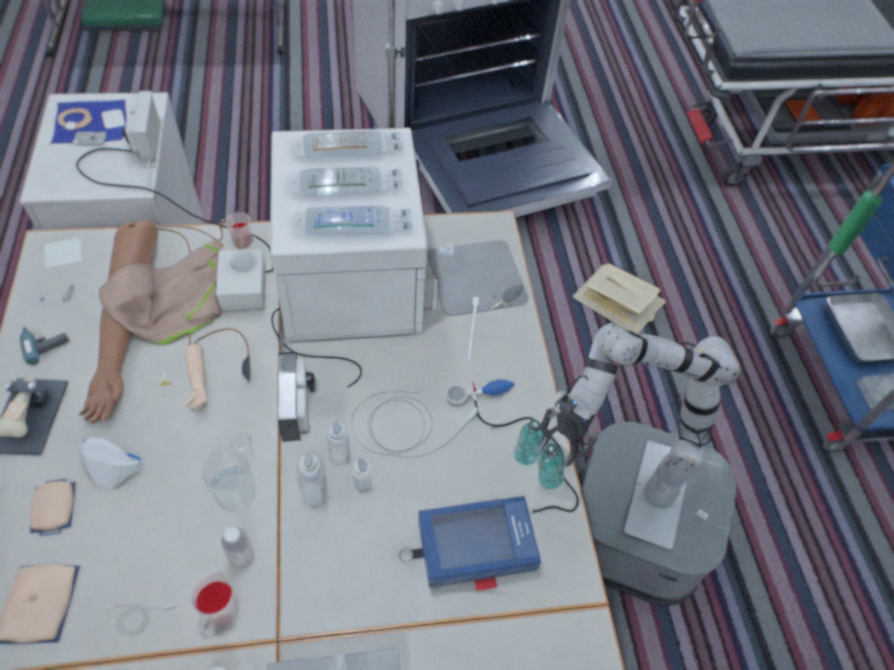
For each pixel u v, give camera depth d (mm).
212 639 1686
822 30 3282
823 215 3713
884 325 3037
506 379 2143
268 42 4231
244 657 1669
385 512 1887
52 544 1786
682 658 2446
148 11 4201
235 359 2120
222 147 3706
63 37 4124
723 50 3229
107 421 1982
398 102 3445
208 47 4166
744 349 3197
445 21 3754
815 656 2480
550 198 3343
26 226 3324
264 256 2348
